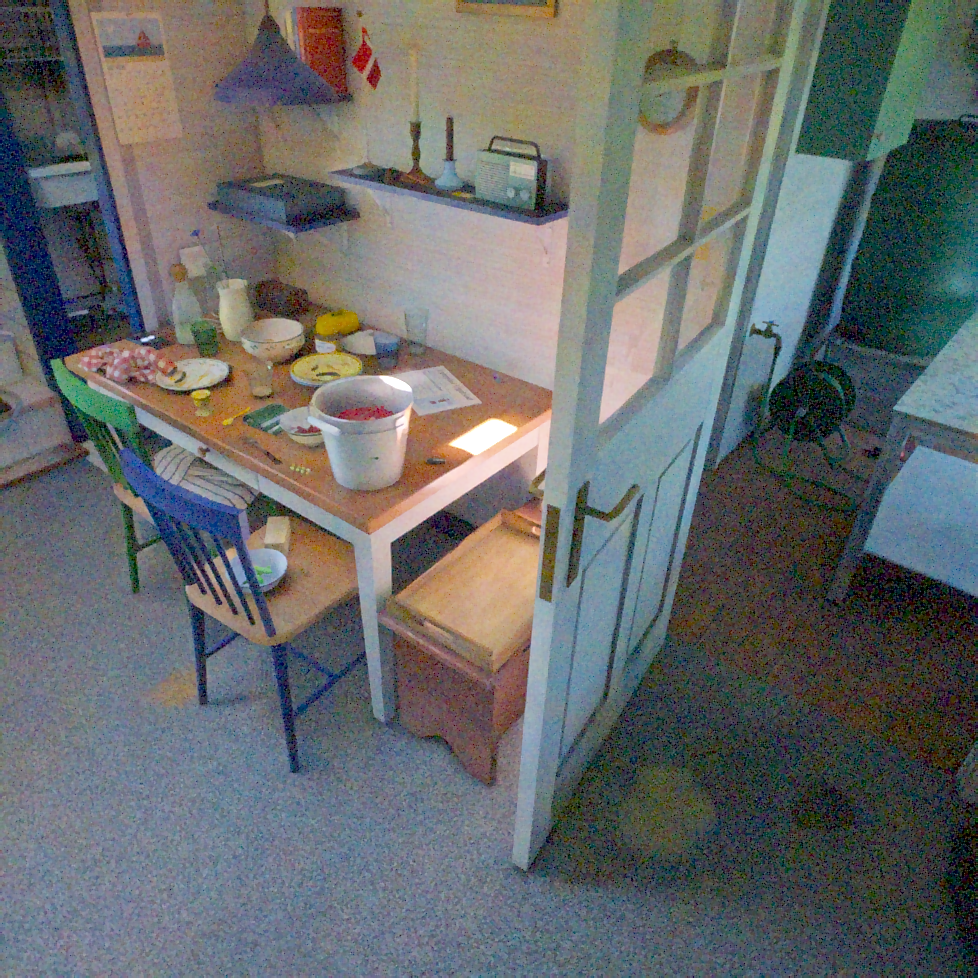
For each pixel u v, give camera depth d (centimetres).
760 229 273.3
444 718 193.5
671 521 192.6
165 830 182.3
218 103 240.4
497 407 210.9
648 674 228.9
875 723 215.8
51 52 280.6
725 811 191.0
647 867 178.1
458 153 208.7
